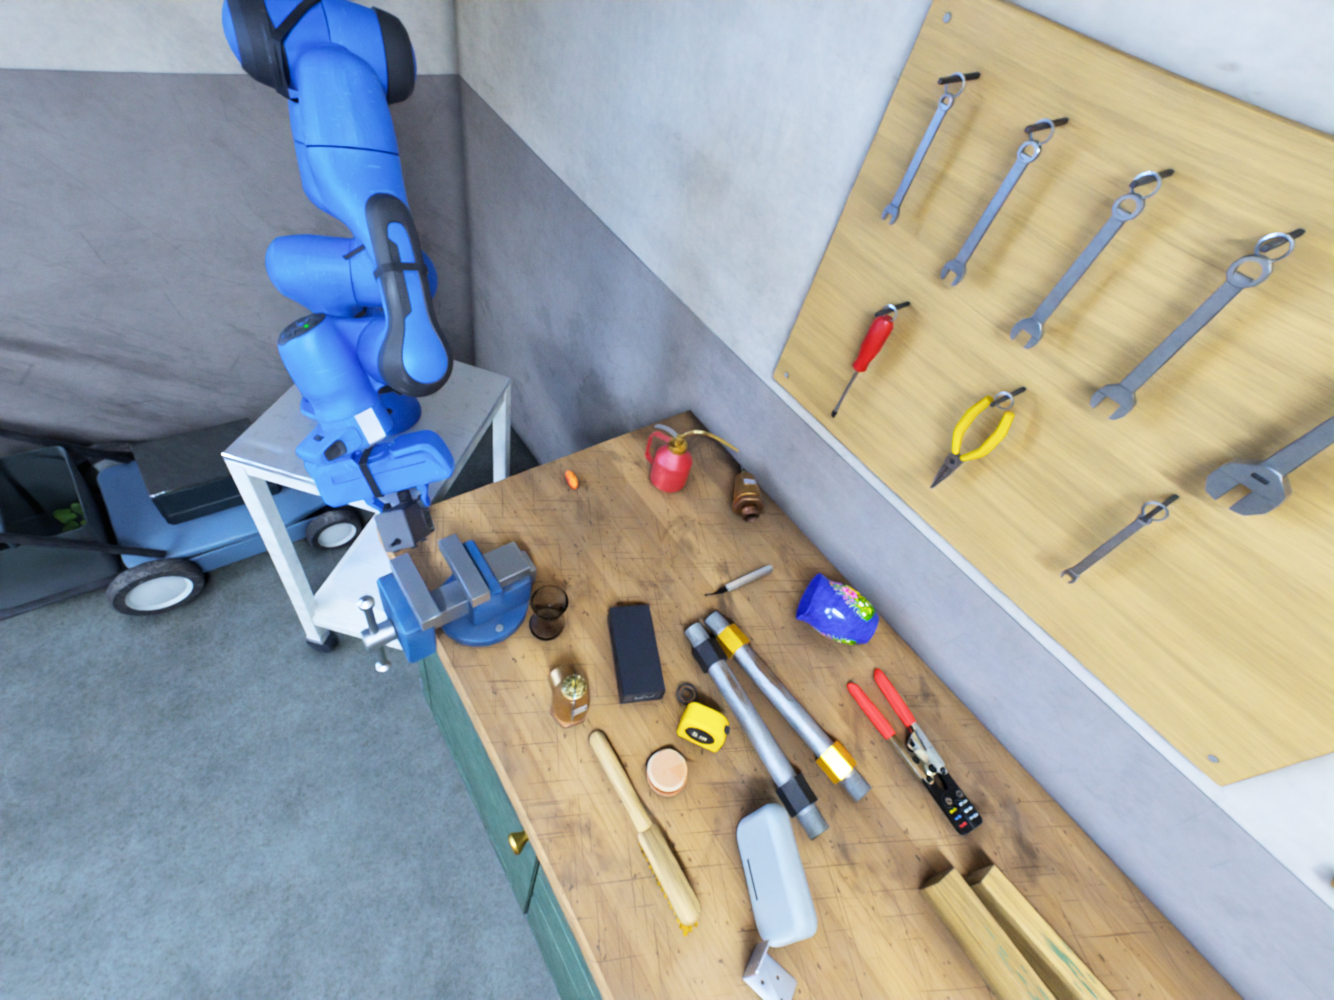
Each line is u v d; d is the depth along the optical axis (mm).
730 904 915
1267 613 766
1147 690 899
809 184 1062
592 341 1813
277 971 1478
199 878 1552
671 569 1238
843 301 1058
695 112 1212
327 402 938
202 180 1746
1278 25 632
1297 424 690
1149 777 963
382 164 890
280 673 1846
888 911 949
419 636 956
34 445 1984
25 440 1808
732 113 1143
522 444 2537
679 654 1130
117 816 1600
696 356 1450
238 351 2099
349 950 1515
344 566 1729
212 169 1741
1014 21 762
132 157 1645
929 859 1003
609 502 1314
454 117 1975
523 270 2009
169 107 1619
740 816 985
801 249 1117
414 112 1906
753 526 1344
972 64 806
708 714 1002
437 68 1867
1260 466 686
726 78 1129
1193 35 673
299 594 1647
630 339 1649
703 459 1441
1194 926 999
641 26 1253
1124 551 855
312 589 2013
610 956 856
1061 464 875
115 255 1760
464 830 1686
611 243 1570
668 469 1307
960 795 1051
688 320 1429
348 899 1567
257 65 879
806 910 840
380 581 978
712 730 989
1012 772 1115
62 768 1643
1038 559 948
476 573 989
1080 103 737
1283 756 809
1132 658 898
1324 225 632
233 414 2241
